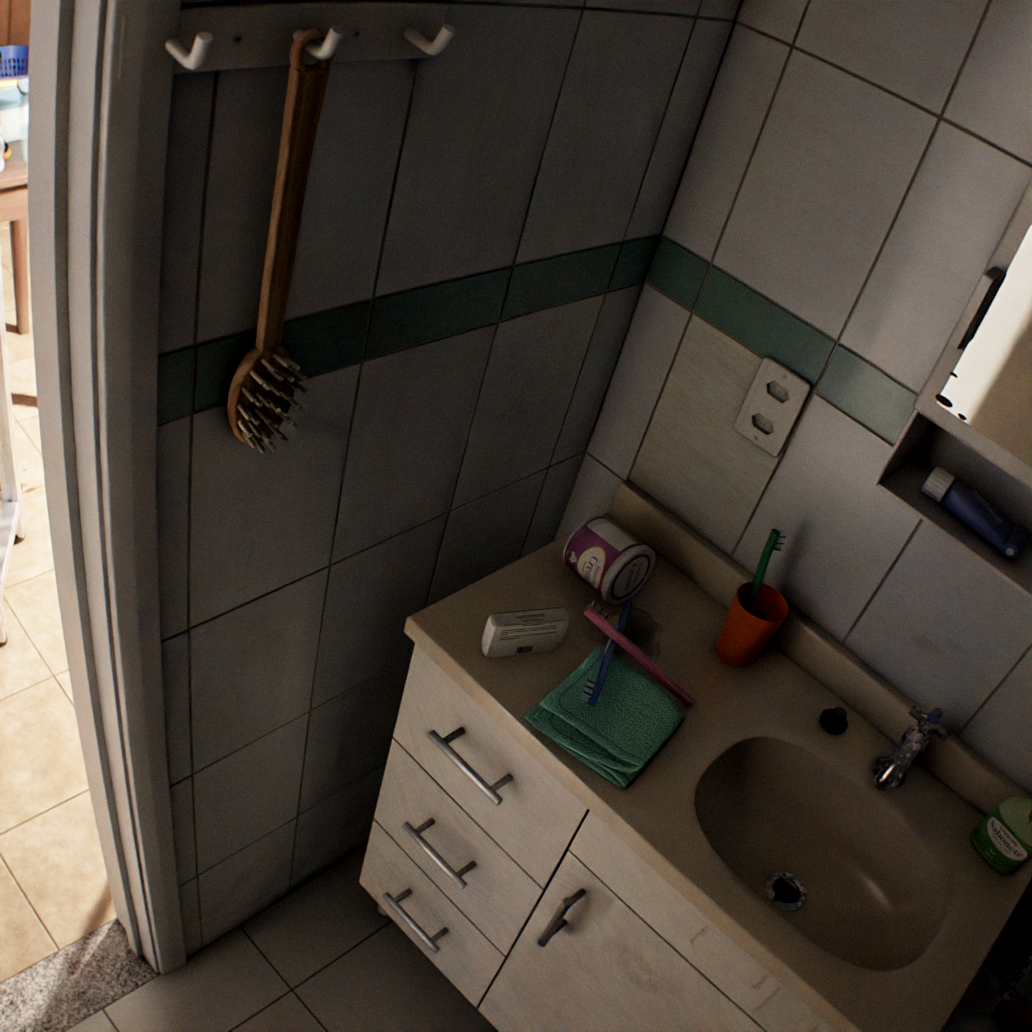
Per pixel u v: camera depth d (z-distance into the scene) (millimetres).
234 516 991
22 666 1951
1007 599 1092
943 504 1041
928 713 1137
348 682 1395
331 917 1716
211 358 837
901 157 1005
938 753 1202
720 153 1161
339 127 781
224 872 1479
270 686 1245
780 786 1242
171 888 1358
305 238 833
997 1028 1287
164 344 788
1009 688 1124
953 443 1076
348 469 1088
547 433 1375
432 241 957
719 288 1233
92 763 1234
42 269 767
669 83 1069
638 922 1127
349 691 1414
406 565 1313
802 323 1167
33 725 1851
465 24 803
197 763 1225
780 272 1164
